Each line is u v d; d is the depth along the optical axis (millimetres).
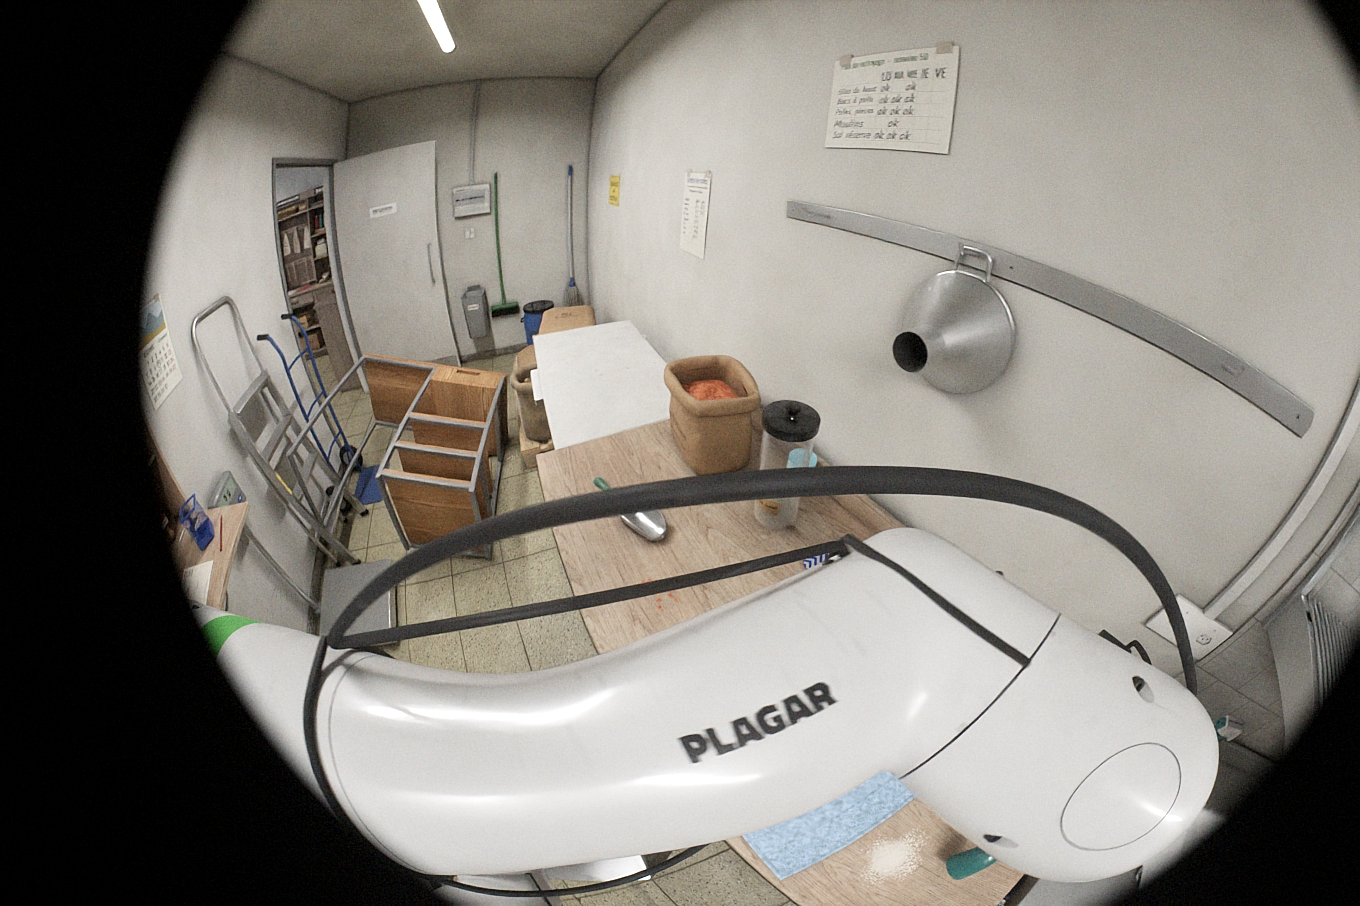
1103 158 321
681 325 1476
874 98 583
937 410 634
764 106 829
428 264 1911
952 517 634
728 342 1188
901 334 503
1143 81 227
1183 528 277
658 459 912
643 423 1082
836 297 783
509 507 1495
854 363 778
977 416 570
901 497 733
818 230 783
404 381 1408
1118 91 264
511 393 2374
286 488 445
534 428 1760
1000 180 456
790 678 84
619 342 1558
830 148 702
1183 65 165
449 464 1141
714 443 823
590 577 567
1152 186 277
